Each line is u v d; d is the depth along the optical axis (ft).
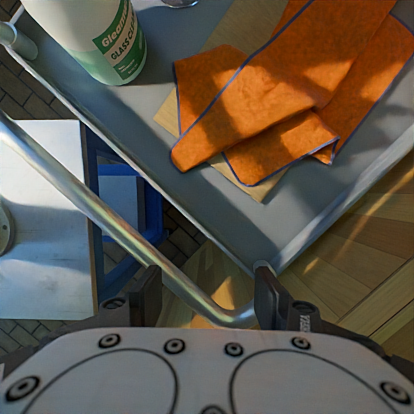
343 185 0.918
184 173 0.935
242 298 1.166
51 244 1.218
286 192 0.931
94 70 0.775
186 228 3.810
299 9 0.802
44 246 1.221
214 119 0.864
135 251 0.690
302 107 0.778
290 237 0.958
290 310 0.290
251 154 0.896
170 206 3.765
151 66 0.879
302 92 0.795
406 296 0.528
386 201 0.834
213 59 0.818
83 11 0.551
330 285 0.746
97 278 1.319
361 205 0.940
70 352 0.182
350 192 0.904
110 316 0.275
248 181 0.913
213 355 0.173
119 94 0.898
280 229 0.954
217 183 0.936
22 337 4.239
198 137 0.883
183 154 0.901
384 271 0.624
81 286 1.248
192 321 1.480
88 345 0.190
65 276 1.243
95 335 0.206
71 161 1.148
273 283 0.355
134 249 0.689
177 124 0.897
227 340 0.196
